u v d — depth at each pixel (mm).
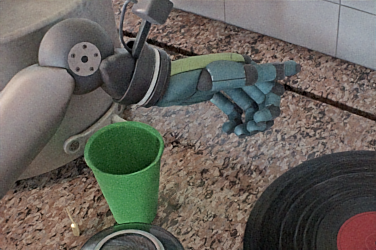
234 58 638
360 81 880
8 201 744
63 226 709
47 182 766
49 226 710
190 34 1001
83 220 715
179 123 835
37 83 549
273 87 653
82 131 751
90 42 557
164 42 988
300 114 833
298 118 827
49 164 742
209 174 759
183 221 705
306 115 830
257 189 734
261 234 680
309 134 801
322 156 766
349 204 703
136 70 579
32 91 548
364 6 850
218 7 1015
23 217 723
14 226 713
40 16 656
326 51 938
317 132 803
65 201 739
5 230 708
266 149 785
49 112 555
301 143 789
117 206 666
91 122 758
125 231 586
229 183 745
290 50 949
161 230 599
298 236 674
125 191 640
